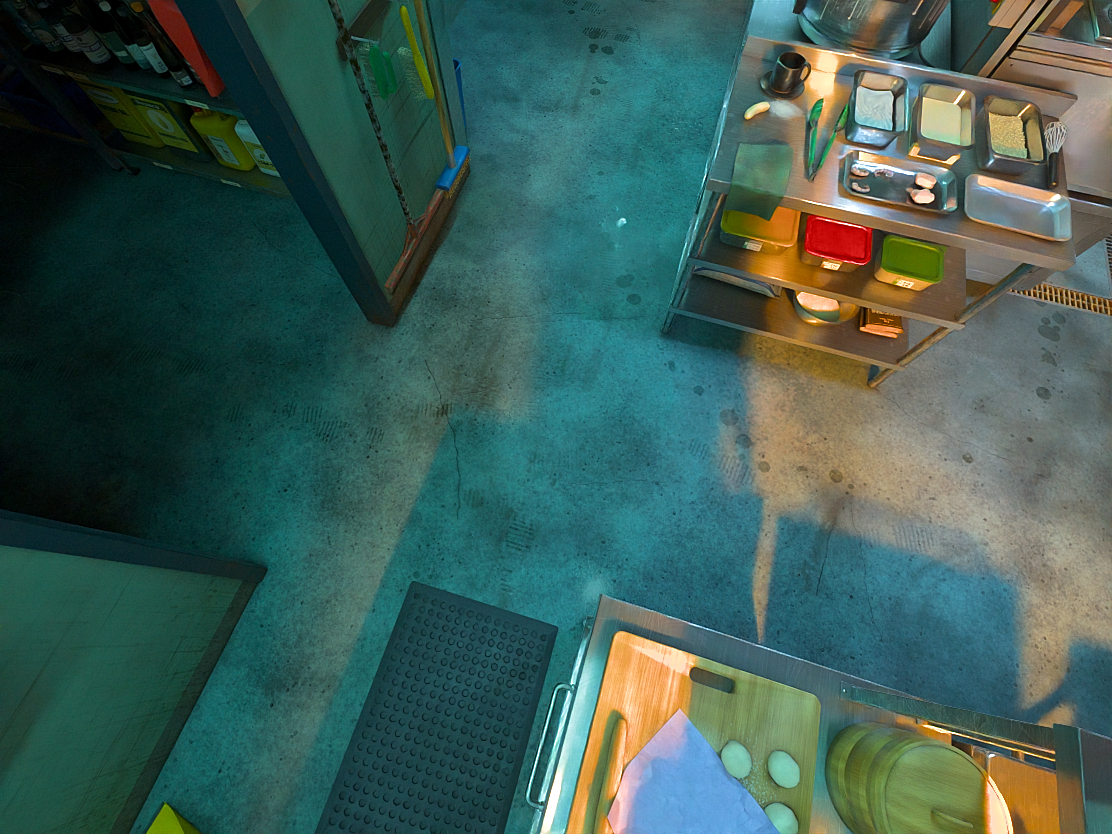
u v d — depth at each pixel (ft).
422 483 6.408
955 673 5.612
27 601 3.403
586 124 8.995
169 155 7.891
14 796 3.708
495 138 8.838
